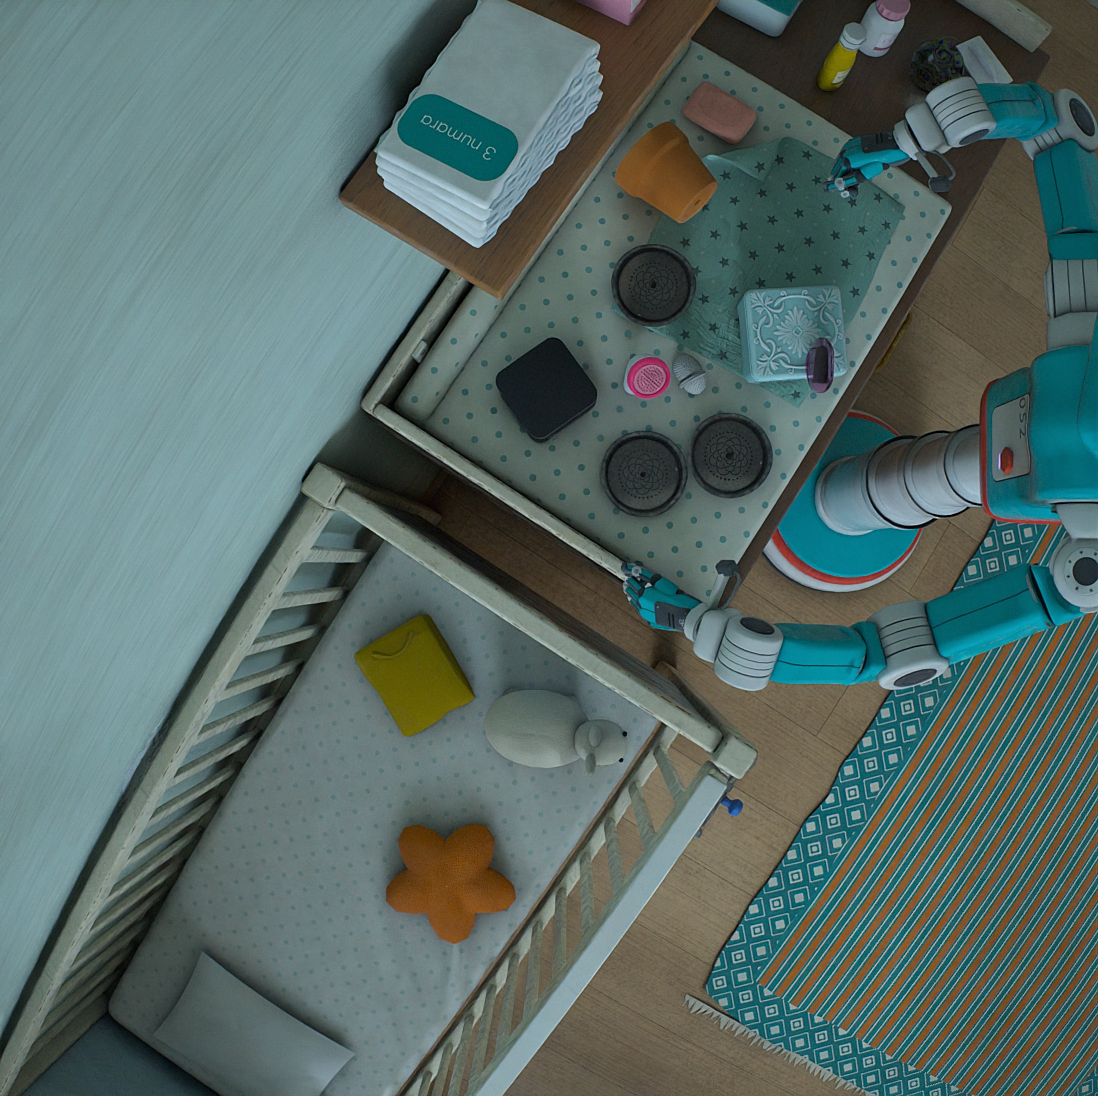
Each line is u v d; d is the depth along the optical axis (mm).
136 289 591
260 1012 1587
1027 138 970
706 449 1245
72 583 747
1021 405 1020
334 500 1199
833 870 2098
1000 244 2145
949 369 2137
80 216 485
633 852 2111
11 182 411
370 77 700
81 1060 1485
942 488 1350
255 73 555
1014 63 1288
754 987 2091
